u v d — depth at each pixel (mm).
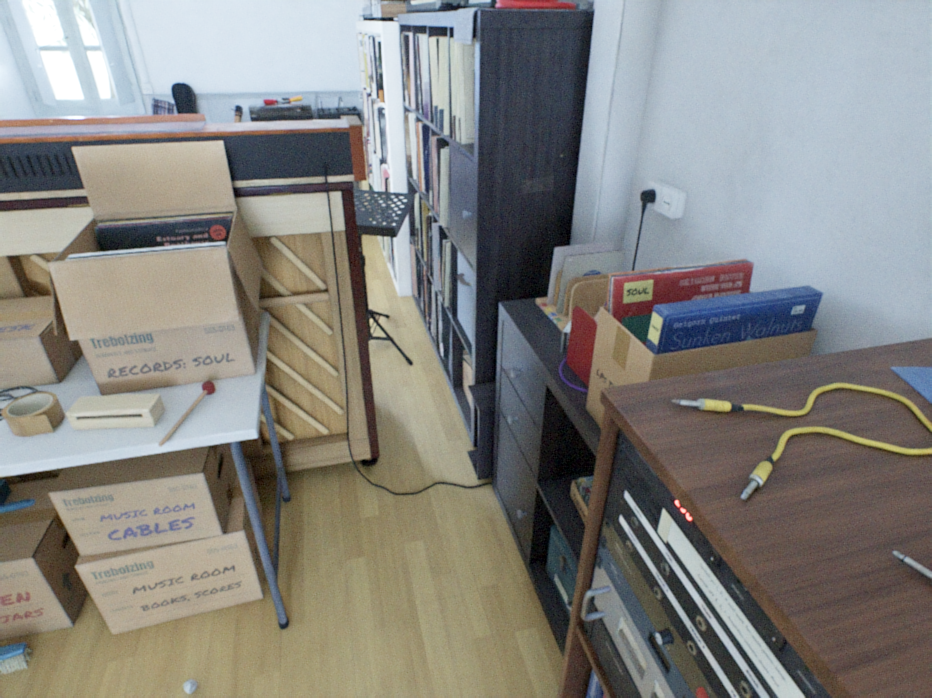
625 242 1708
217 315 1236
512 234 1827
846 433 617
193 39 4097
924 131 832
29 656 1507
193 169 1408
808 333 1007
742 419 647
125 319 1187
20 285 1502
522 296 1957
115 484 1341
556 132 1694
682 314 910
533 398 1488
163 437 1166
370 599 1663
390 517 1938
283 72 4348
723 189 1263
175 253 1178
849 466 580
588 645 897
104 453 1129
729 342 971
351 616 1615
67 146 1352
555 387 1313
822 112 994
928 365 753
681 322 917
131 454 1146
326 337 1874
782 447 592
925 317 864
